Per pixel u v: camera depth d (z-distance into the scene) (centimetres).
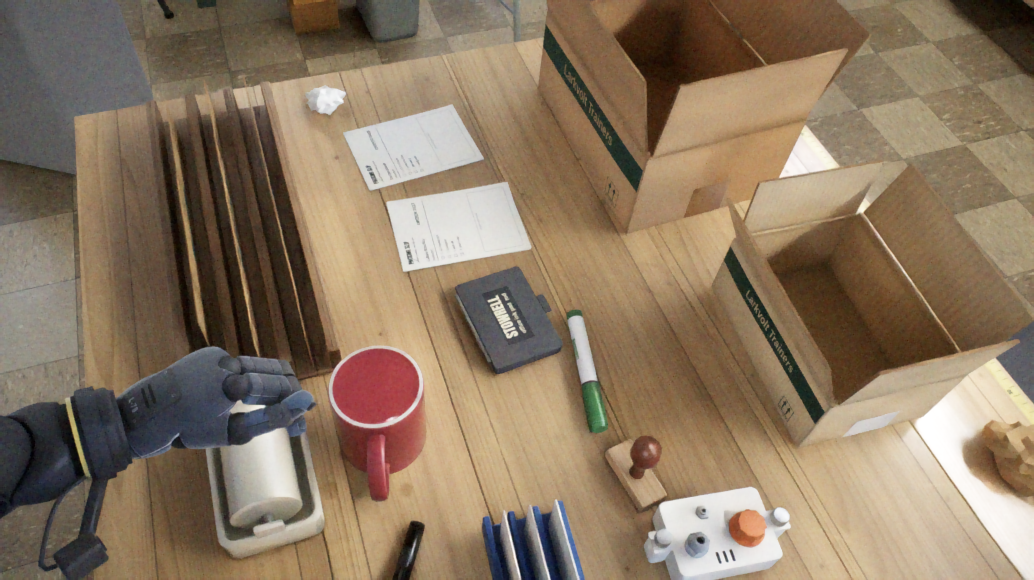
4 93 189.4
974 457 76.3
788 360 74.3
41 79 183.2
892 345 81.1
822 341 83.1
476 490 71.5
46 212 203.2
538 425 75.7
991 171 232.3
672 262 88.9
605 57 80.8
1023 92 255.6
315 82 103.9
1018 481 73.7
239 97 101.3
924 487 74.1
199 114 95.6
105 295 82.0
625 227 90.6
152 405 54.1
